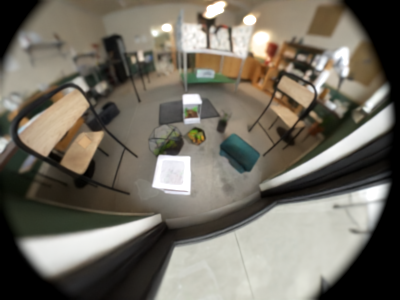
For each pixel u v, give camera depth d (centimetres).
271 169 77.2
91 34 114.7
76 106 25.3
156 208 58.9
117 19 148.9
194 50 114.5
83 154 37.4
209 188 70.6
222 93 184.2
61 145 77.3
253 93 204.5
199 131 90.7
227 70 245.0
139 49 272.0
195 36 148.8
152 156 89.2
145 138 103.9
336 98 33.6
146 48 277.9
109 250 10.2
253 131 112.7
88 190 57.5
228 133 109.6
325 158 19.4
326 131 89.5
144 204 59.9
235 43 137.2
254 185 69.0
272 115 142.6
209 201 63.6
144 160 85.9
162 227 43.0
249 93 200.6
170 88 198.8
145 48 276.6
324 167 19.3
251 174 76.1
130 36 217.4
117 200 58.2
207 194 67.4
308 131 118.2
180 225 51.2
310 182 23.8
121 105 159.9
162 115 129.7
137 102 161.9
